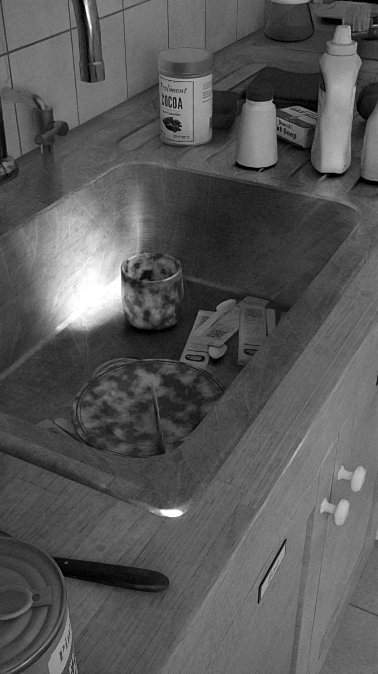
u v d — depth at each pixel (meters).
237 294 1.163
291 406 0.682
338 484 1.020
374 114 1.049
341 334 0.774
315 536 0.972
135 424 0.914
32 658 0.358
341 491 1.055
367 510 1.402
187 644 0.506
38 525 0.572
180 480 0.606
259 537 0.600
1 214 0.999
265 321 1.094
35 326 1.043
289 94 1.337
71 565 0.530
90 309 1.131
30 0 1.096
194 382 0.964
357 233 0.948
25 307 1.016
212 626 0.660
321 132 1.084
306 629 1.099
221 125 1.268
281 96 1.336
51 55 1.167
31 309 1.028
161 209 1.171
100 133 1.235
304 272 1.102
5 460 0.629
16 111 1.131
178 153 1.180
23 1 1.084
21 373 1.006
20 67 1.114
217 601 0.542
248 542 0.574
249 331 1.067
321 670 1.453
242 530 0.567
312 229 1.066
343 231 1.040
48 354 1.040
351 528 1.284
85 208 1.089
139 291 1.042
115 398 0.954
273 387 0.700
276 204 1.075
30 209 1.011
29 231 0.991
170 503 0.584
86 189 1.081
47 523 0.574
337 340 0.765
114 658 0.483
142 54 1.388
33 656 0.358
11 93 1.080
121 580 0.520
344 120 1.067
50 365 1.020
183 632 0.498
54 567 0.401
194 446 0.637
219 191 1.109
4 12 1.057
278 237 1.097
